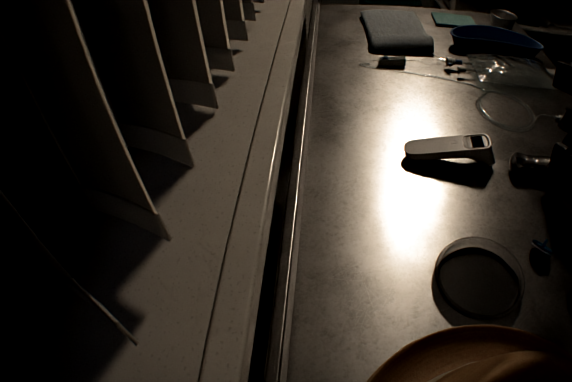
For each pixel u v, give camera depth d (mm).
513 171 553
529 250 467
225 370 248
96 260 317
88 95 199
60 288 286
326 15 1024
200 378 245
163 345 262
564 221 493
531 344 369
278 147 410
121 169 242
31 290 253
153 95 296
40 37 180
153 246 325
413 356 381
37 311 254
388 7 1058
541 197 528
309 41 776
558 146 369
